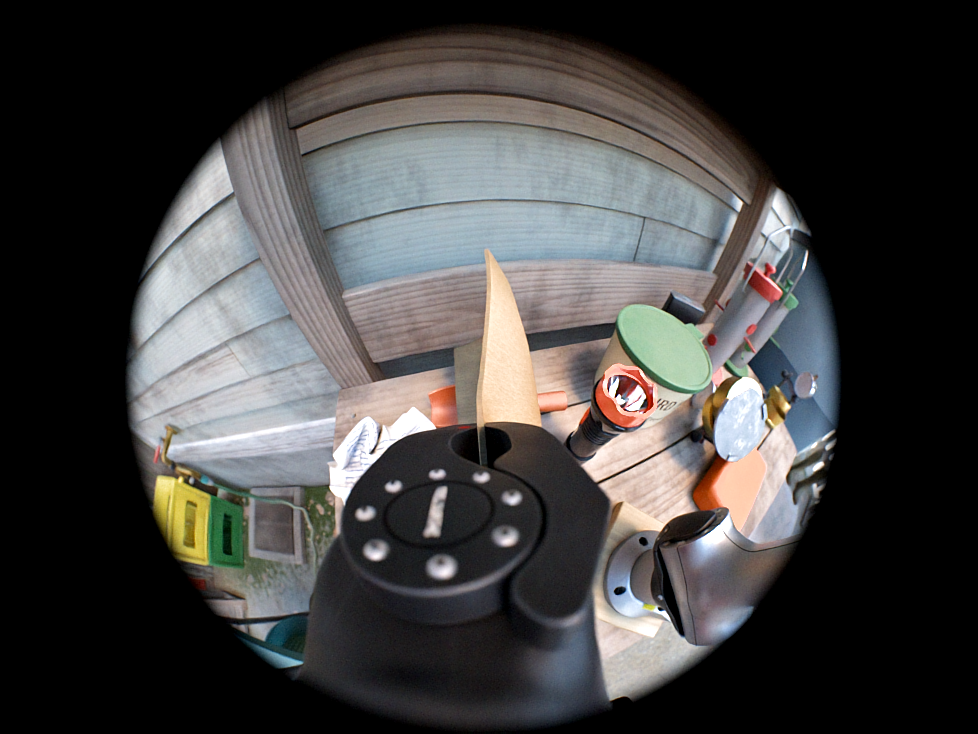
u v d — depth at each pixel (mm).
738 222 260
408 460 69
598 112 132
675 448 274
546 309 372
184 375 276
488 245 329
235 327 275
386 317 309
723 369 370
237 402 410
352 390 341
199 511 467
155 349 182
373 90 89
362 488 51
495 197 266
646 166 236
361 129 148
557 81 103
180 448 423
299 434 562
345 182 198
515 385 193
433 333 356
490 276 188
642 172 245
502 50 72
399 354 371
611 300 386
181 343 224
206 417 396
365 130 151
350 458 266
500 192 262
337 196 208
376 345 343
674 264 417
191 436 428
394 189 227
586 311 396
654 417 262
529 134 201
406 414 305
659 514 220
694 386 197
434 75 91
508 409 180
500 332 183
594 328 550
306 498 924
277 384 421
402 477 58
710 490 191
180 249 123
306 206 160
